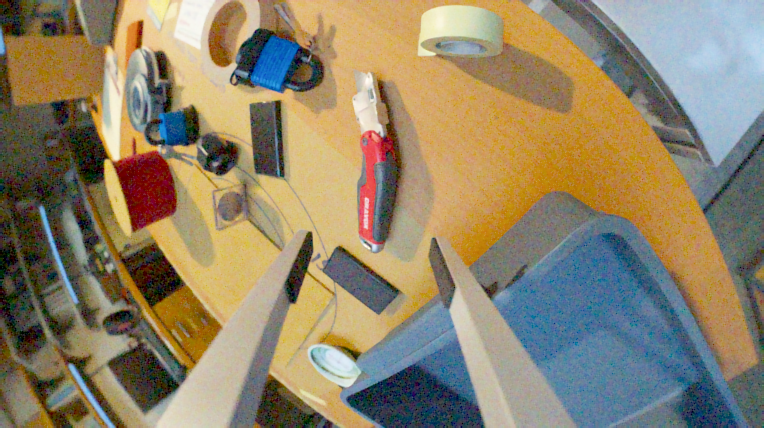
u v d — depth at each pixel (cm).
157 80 28.2
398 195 23.0
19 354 51.4
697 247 13.4
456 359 27.1
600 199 16.6
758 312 48.5
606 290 18.1
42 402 48.6
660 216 14.6
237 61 18.5
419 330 14.8
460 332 7.0
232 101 26.4
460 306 7.2
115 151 49.5
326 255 28.8
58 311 84.2
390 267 26.1
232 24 22.7
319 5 19.0
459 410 27.1
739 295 59.3
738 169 49.8
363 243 24.1
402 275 25.9
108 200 127.8
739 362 12.2
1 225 77.1
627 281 17.0
